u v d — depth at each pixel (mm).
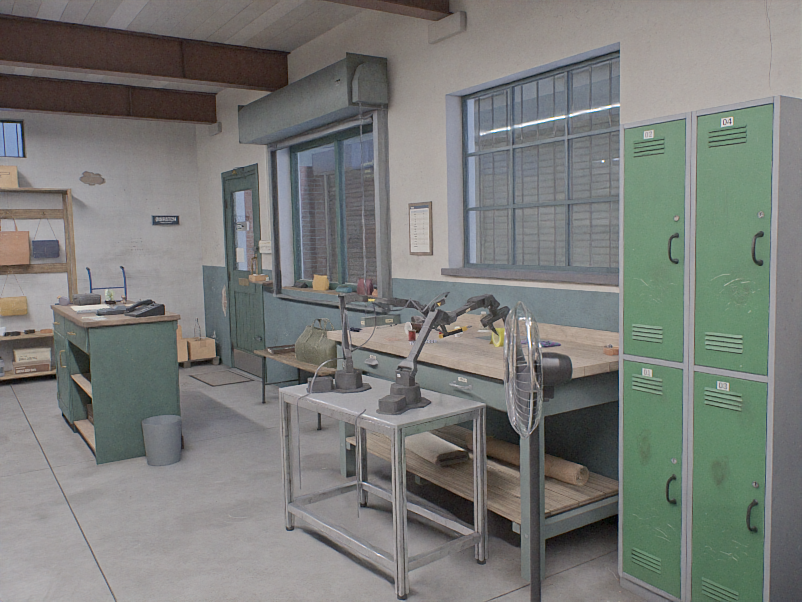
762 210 2172
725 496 2342
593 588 2750
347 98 4568
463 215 4329
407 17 4482
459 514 3511
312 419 5430
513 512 2915
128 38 5307
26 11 4762
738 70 2672
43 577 2950
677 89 2896
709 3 2753
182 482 4076
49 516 3612
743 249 2231
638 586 2684
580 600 2662
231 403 6030
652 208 2506
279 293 6452
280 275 6455
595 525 3340
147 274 8049
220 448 4727
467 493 3142
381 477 4080
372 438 4039
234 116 7169
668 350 2490
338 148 5641
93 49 5178
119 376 4483
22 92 6597
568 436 3544
